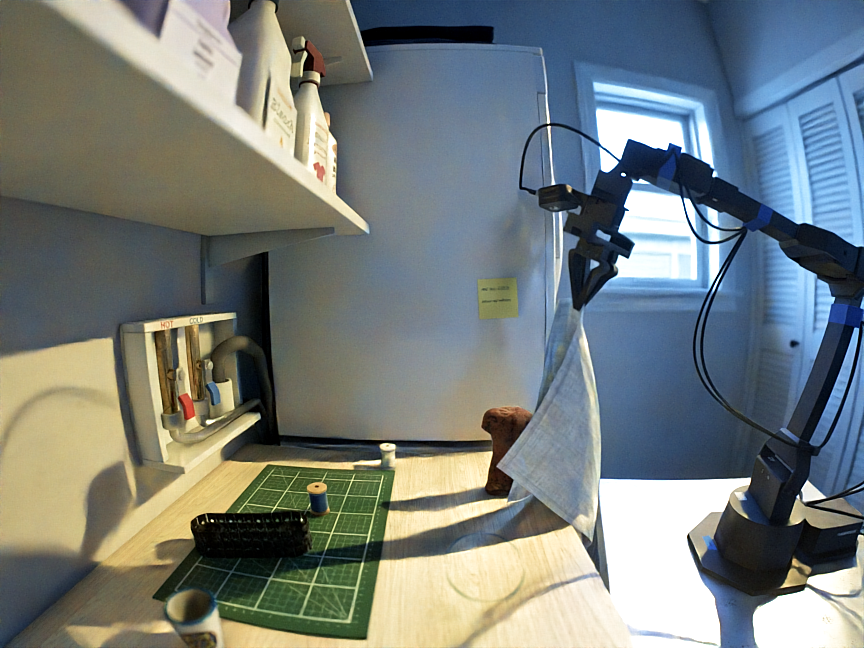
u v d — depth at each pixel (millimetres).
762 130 1135
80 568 253
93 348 338
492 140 679
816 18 645
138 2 149
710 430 1381
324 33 482
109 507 327
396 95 674
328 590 326
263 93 324
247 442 727
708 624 270
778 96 977
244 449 679
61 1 59
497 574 360
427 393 720
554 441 460
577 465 451
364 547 408
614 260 454
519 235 693
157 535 368
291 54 529
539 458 463
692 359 1357
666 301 1330
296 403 726
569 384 462
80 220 309
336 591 326
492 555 395
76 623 188
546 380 480
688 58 1246
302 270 705
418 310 708
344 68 596
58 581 216
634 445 1390
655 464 1396
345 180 690
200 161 237
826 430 883
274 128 353
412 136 681
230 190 325
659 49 1248
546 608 299
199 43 201
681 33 1235
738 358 1354
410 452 707
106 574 270
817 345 959
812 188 930
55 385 276
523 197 687
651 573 383
